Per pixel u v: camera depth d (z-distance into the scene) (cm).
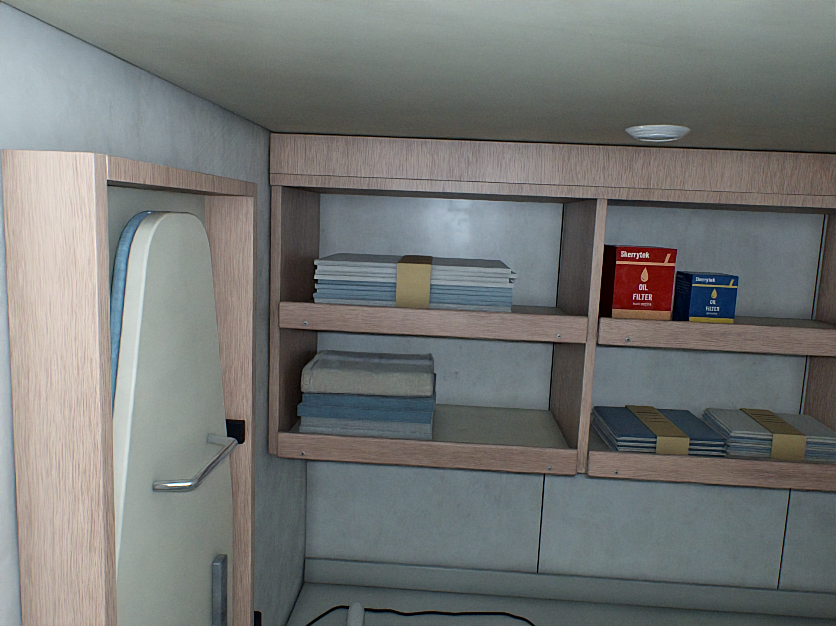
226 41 53.5
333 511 157.7
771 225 143.3
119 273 58.6
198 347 72.0
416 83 67.0
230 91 76.0
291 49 55.3
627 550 155.1
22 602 51.4
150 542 62.5
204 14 46.4
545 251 146.6
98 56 58.9
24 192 46.9
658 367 148.8
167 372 64.4
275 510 129.3
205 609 78.2
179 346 67.0
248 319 85.1
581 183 110.7
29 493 50.1
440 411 146.4
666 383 149.2
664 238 144.9
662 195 110.2
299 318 116.0
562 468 117.2
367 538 158.2
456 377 151.6
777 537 152.7
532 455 117.1
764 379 147.9
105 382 49.4
